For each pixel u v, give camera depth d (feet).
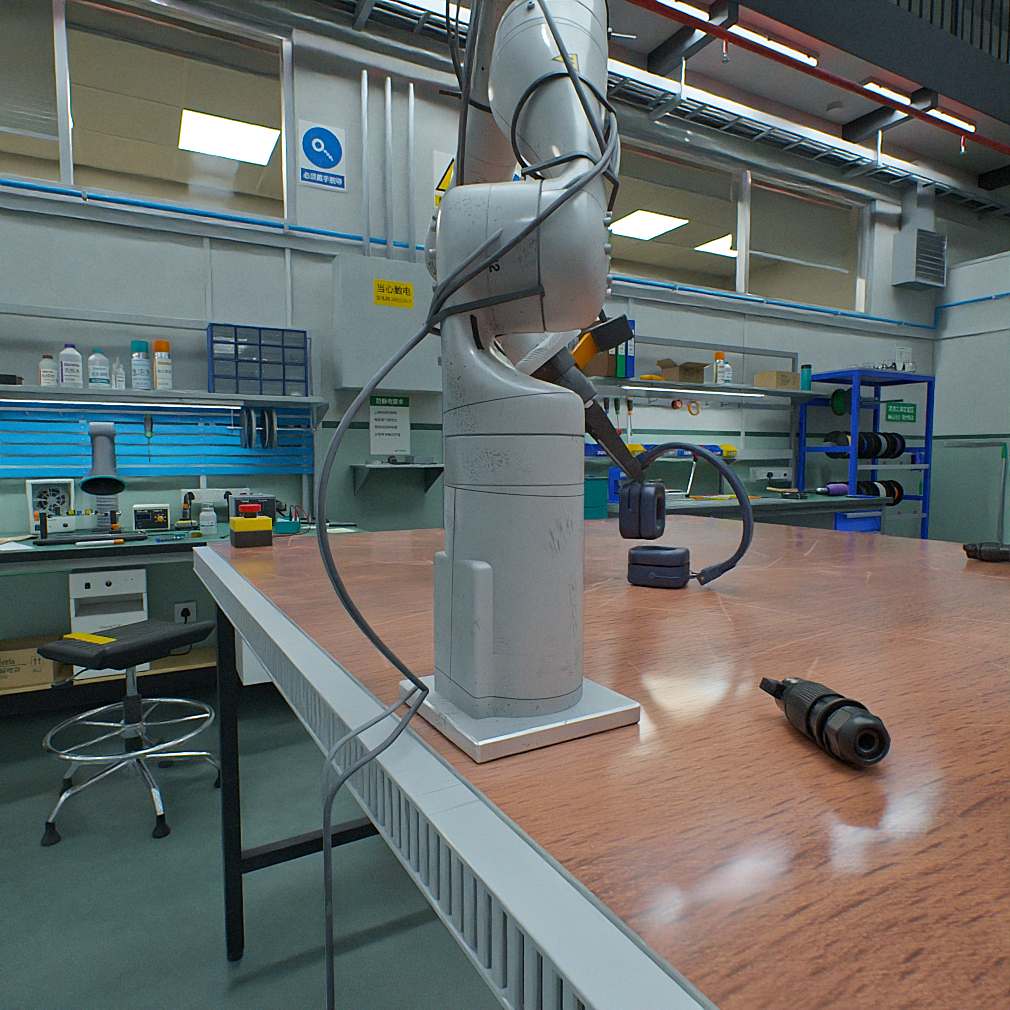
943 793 1.113
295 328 10.240
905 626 2.211
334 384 10.772
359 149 10.755
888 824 1.020
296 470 10.421
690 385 13.116
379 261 10.497
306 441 10.466
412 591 2.801
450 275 1.273
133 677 6.618
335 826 4.979
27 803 6.693
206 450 9.797
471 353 1.300
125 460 9.316
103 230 9.181
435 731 1.368
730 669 1.766
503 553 1.309
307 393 9.807
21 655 8.237
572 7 1.607
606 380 12.244
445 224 1.293
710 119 13.824
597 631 2.153
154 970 4.509
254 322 10.170
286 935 4.838
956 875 0.895
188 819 6.392
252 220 9.940
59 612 9.215
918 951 0.758
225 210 10.004
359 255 10.343
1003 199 18.218
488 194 1.298
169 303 9.615
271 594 2.744
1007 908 0.830
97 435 8.319
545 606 1.326
